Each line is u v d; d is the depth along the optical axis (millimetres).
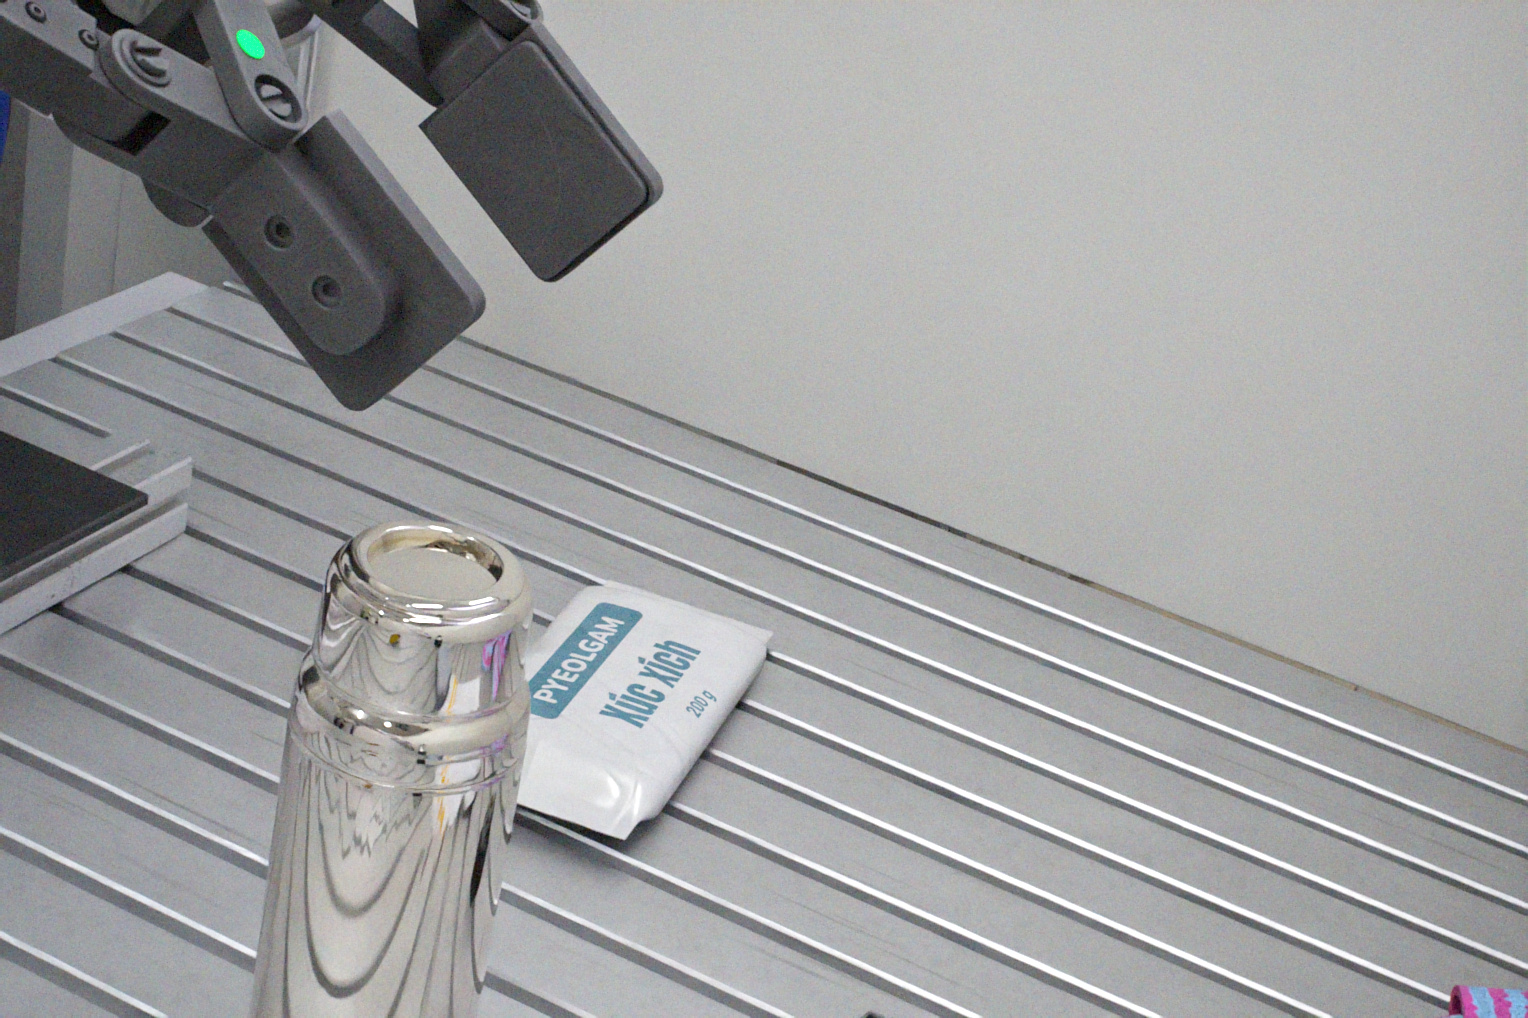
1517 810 1176
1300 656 1262
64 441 1215
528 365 1868
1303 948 1049
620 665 1083
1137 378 1249
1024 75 1220
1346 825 1133
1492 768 1207
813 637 1190
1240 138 1185
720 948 961
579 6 1312
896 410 1313
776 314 1324
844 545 1281
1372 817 1144
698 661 1100
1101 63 1202
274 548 1164
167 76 383
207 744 1014
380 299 397
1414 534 1215
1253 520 1248
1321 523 1234
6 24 366
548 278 484
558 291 1377
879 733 1124
